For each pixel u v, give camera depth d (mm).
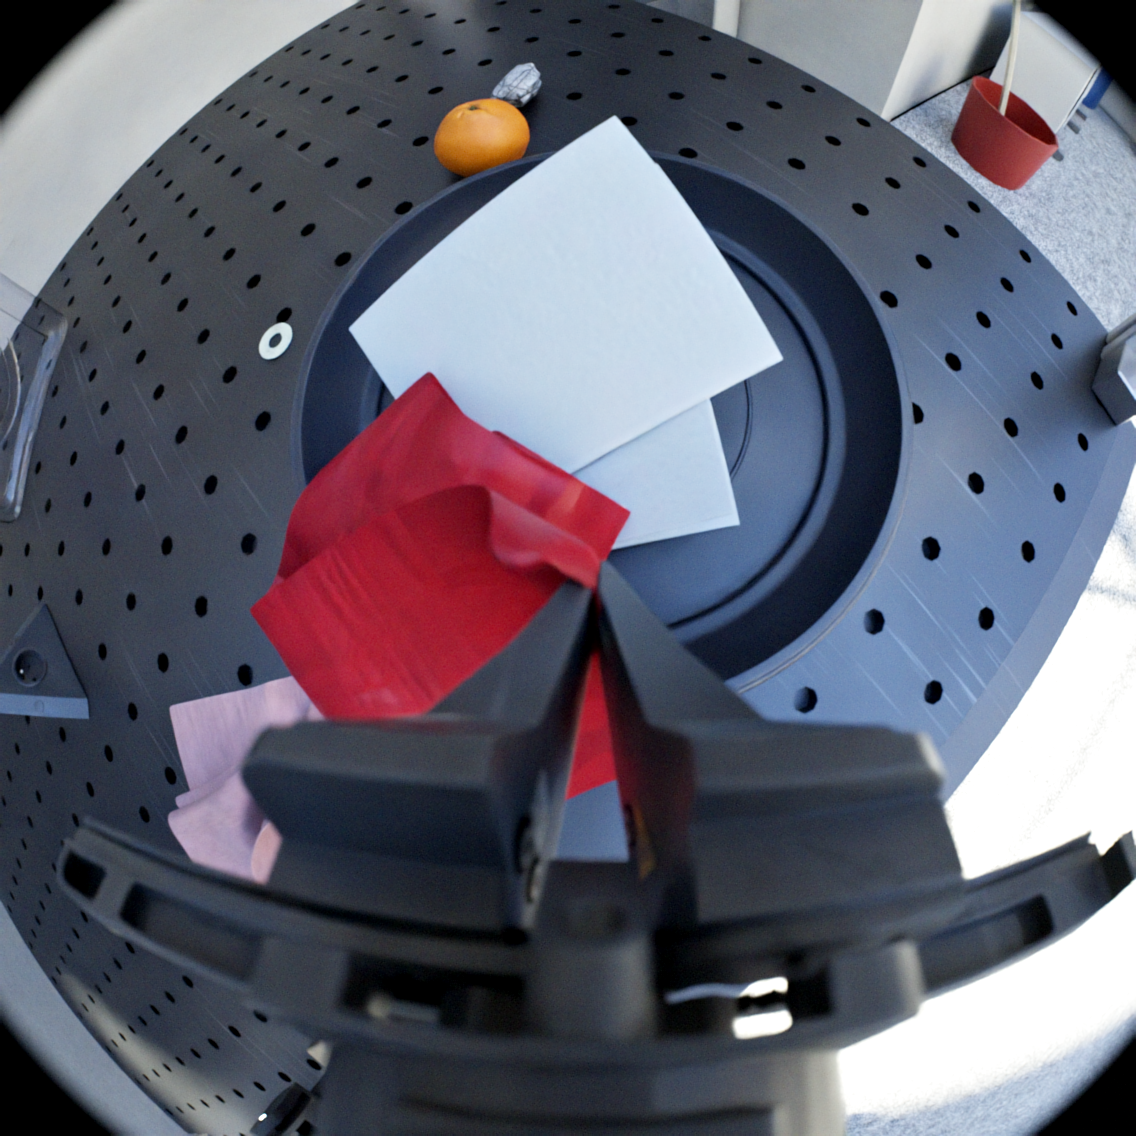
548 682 82
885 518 217
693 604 257
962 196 269
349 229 304
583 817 254
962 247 266
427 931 53
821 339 259
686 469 214
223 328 306
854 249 272
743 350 193
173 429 302
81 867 56
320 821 54
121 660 289
